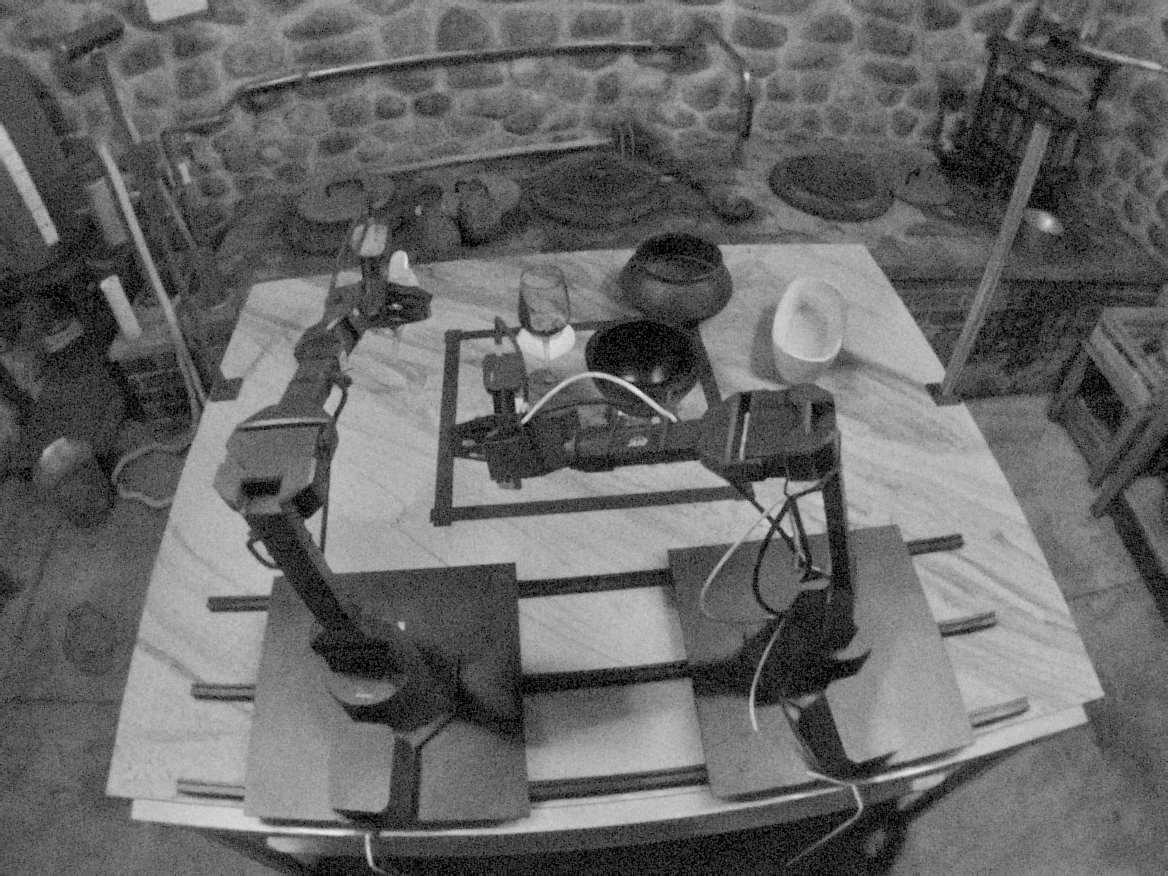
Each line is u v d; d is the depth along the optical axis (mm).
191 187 2399
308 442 606
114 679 1750
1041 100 850
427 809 805
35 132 1777
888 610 982
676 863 1483
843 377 1350
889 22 2211
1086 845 1399
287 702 895
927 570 1054
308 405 656
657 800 841
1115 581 1924
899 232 2110
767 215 2149
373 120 2349
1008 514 1121
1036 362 2371
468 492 1172
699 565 1043
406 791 812
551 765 872
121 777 820
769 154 2459
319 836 819
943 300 2108
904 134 2575
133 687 917
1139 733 1579
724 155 2440
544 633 1001
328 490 753
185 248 2206
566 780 839
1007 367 2375
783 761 841
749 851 1493
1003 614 993
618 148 2372
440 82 2279
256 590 1043
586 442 755
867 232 2098
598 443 748
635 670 943
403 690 838
